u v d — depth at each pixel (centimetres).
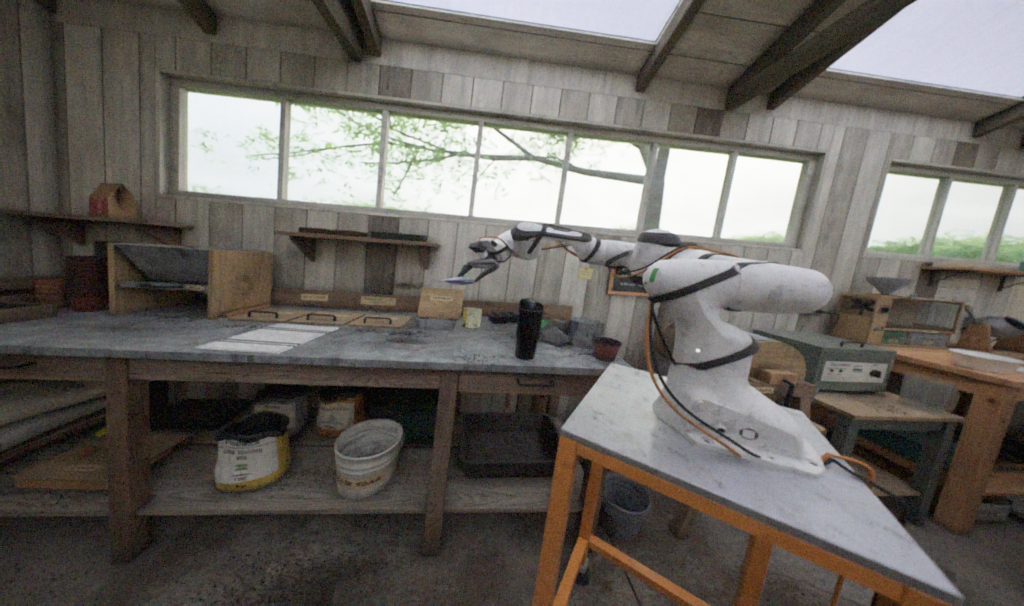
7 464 88.4
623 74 130.7
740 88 128.4
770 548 56.6
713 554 91.2
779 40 112.5
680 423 45.5
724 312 149.7
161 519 89.3
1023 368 114.5
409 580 77.7
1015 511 115.6
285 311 111.4
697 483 34.5
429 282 135.0
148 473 78.7
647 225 479.5
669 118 135.2
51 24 110.6
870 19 84.6
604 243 85.0
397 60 122.2
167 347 69.9
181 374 72.4
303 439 109.7
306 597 72.2
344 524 92.0
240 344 74.6
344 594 73.5
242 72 117.9
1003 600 83.9
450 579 78.7
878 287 142.1
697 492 34.2
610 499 107.0
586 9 109.4
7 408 87.5
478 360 76.3
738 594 60.4
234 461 82.5
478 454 108.0
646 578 69.5
